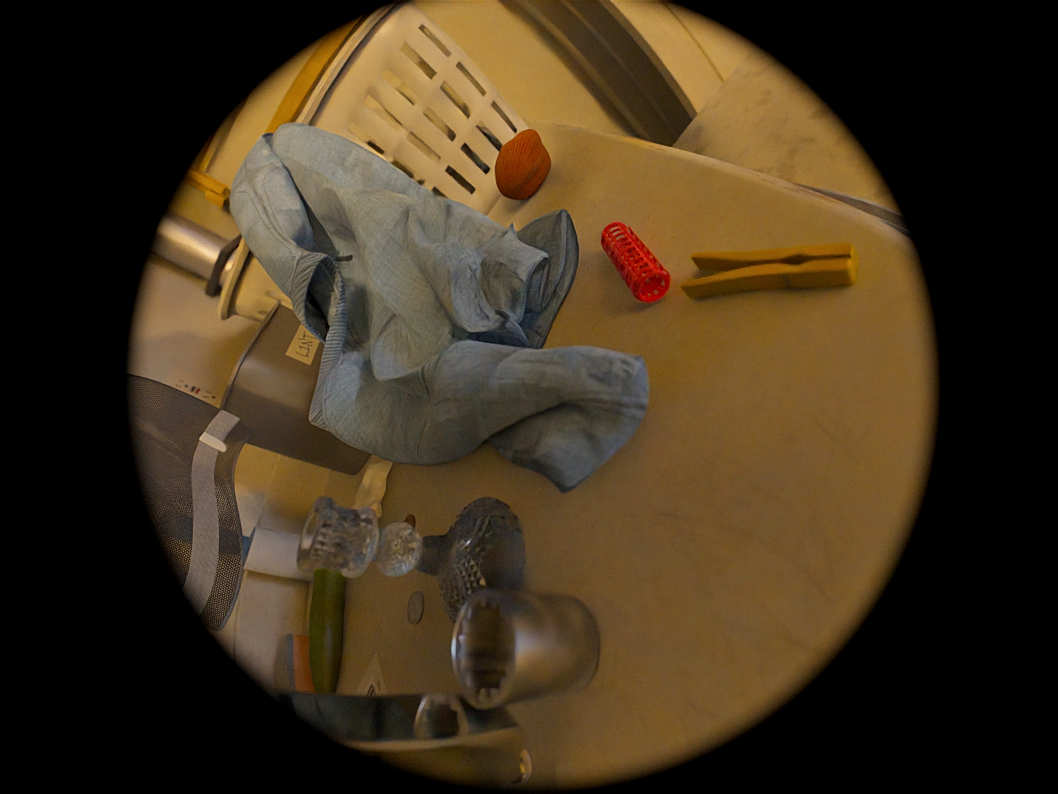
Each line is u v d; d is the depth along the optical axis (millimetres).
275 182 298
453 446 230
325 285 315
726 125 358
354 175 333
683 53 517
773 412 126
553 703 140
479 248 326
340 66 324
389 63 348
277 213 279
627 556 146
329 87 339
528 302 260
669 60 520
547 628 124
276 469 545
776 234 151
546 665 117
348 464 454
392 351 313
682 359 165
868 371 105
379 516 352
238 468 517
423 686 205
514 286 236
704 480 135
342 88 349
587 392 163
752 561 111
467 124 421
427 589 244
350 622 319
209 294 680
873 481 93
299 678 301
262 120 596
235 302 466
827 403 112
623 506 158
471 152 475
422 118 400
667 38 497
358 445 307
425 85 376
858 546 90
